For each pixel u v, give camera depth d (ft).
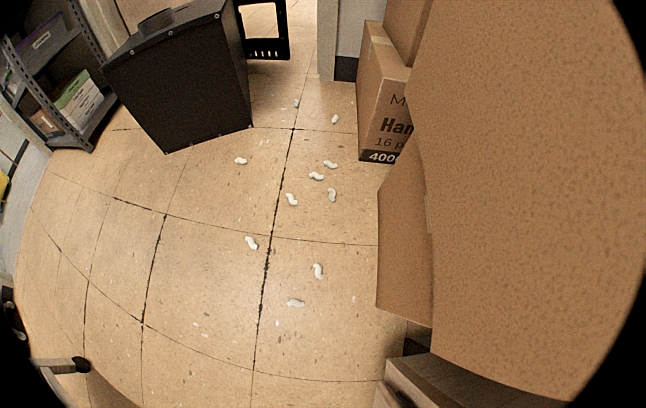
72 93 1.266
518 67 0.192
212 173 1.587
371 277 1.186
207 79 1.259
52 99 1.186
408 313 0.643
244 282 1.160
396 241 0.962
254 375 0.816
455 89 0.410
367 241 1.315
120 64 0.804
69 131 1.282
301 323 1.034
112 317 0.825
